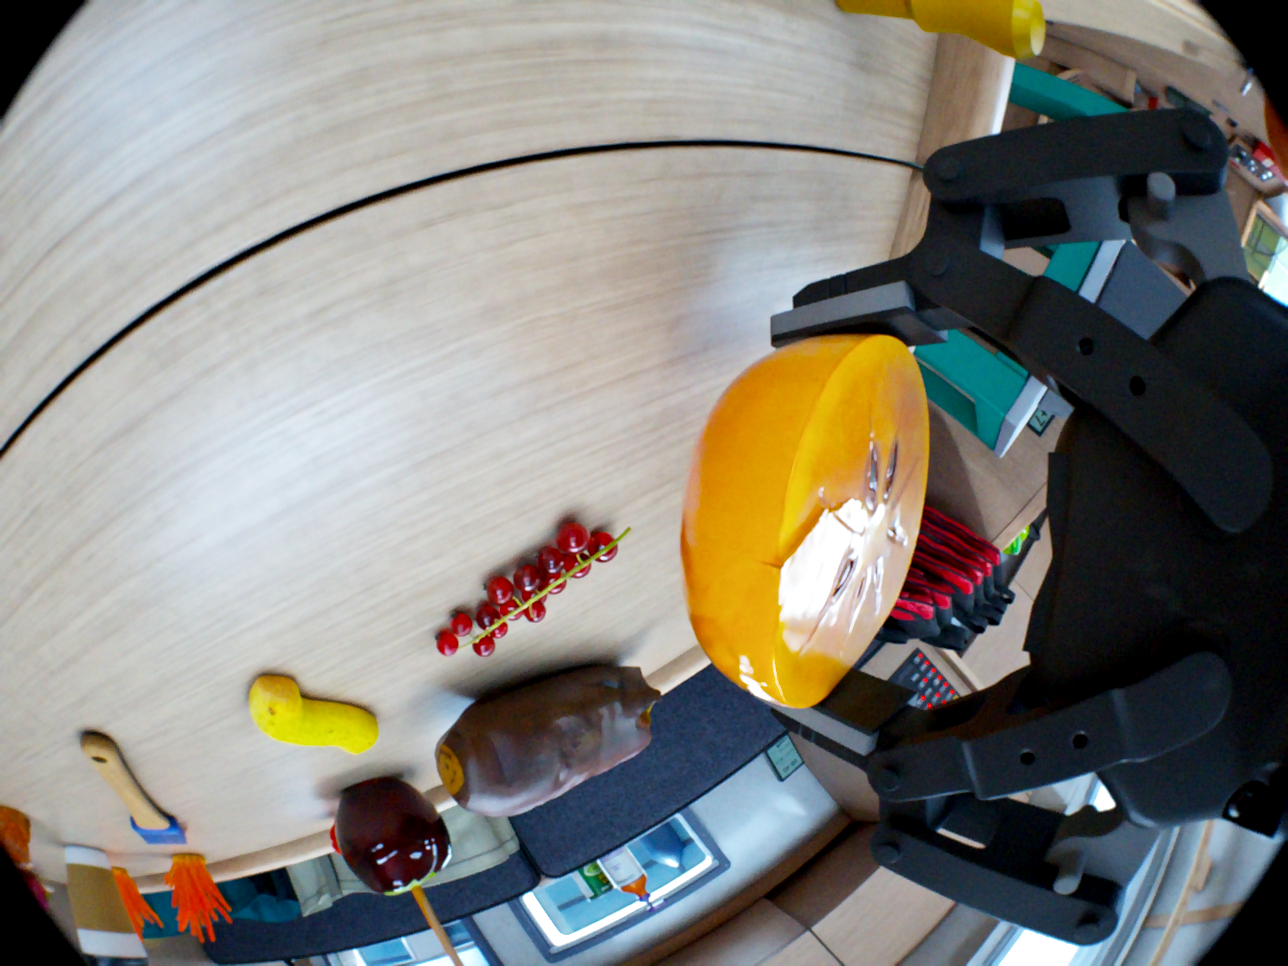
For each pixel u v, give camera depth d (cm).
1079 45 48.9
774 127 7.5
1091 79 56.7
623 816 71.0
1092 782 53.1
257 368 5.3
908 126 9.1
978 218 5.3
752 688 7.1
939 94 8.2
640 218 7.7
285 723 9.6
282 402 6.0
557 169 6.2
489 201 6.0
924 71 7.6
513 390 9.0
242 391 5.3
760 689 6.9
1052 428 54.2
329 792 17.8
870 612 9.0
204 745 9.2
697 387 12.5
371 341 6.4
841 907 57.4
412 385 7.5
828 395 6.0
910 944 47.3
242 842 16.7
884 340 7.1
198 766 9.6
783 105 7.1
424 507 9.6
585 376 9.9
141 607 5.5
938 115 8.7
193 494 5.5
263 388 5.6
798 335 8.8
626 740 21.4
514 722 16.0
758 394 6.6
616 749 20.6
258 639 8.6
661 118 6.3
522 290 7.5
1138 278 19.6
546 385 9.4
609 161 6.5
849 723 7.5
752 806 106.0
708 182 7.8
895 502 8.7
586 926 89.5
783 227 9.8
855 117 8.1
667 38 5.1
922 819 5.9
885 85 7.6
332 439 7.1
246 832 15.9
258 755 11.6
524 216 6.5
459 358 7.7
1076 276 21.8
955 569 59.1
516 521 11.9
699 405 13.1
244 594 7.6
